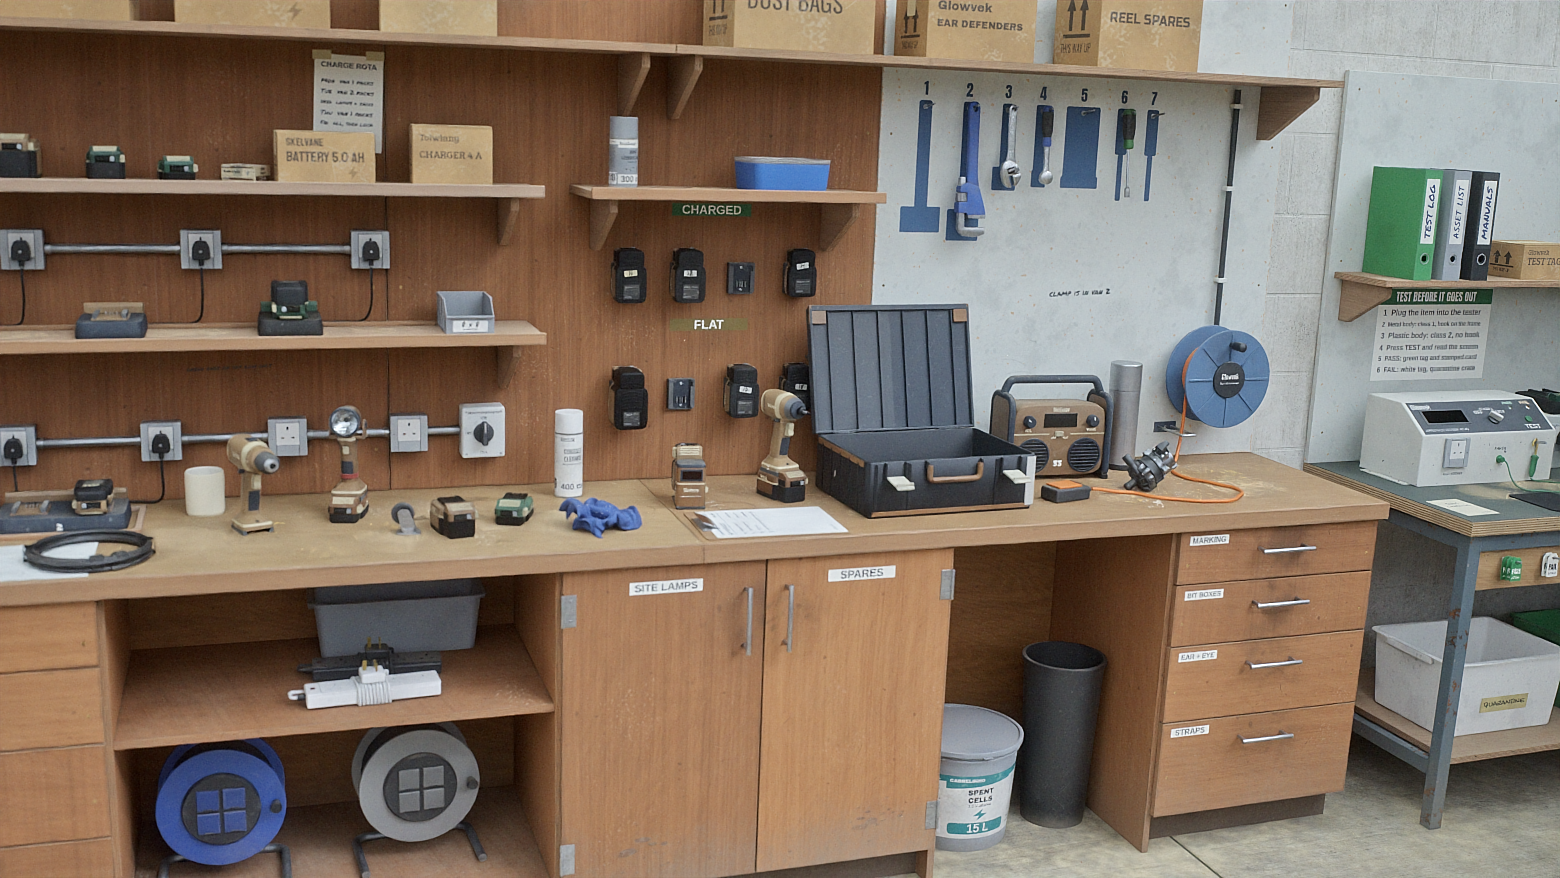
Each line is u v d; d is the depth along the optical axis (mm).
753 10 3371
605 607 3223
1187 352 4168
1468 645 4482
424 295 3517
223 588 2937
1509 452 4258
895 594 3442
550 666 3296
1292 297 4317
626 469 3764
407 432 3522
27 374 3276
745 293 3756
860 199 3544
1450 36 4307
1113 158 4017
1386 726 4235
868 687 3470
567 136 3545
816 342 3758
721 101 3646
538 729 3471
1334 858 3857
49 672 2885
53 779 2929
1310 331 4362
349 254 3443
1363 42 4217
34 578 2842
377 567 3026
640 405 3635
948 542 3432
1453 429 4193
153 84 3237
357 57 3359
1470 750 4059
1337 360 4388
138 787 3507
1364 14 4199
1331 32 4176
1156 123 4036
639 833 3361
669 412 3769
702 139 3650
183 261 3286
